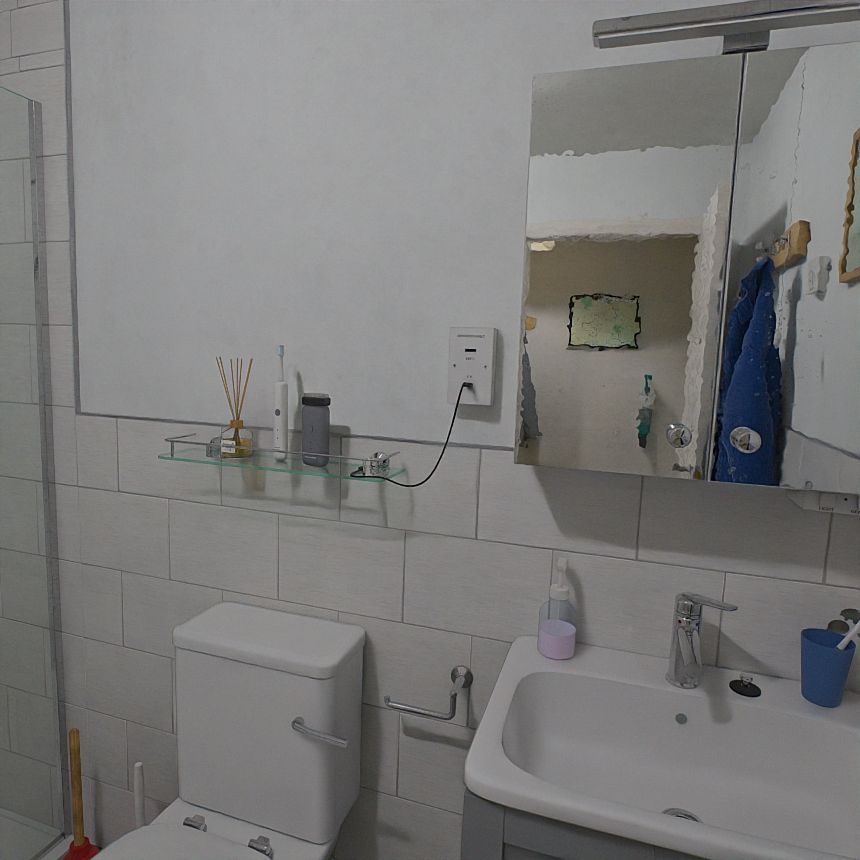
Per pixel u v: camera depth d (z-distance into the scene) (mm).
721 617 1052
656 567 1077
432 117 1132
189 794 1239
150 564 1446
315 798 1139
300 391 1281
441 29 1109
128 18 1321
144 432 1410
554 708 1026
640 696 993
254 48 1233
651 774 963
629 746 995
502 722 875
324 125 1202
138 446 1420
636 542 1084
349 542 1268
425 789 1272
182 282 1347
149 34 1308
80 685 1564
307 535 1299
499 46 1080
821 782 899
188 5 1271
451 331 1122
